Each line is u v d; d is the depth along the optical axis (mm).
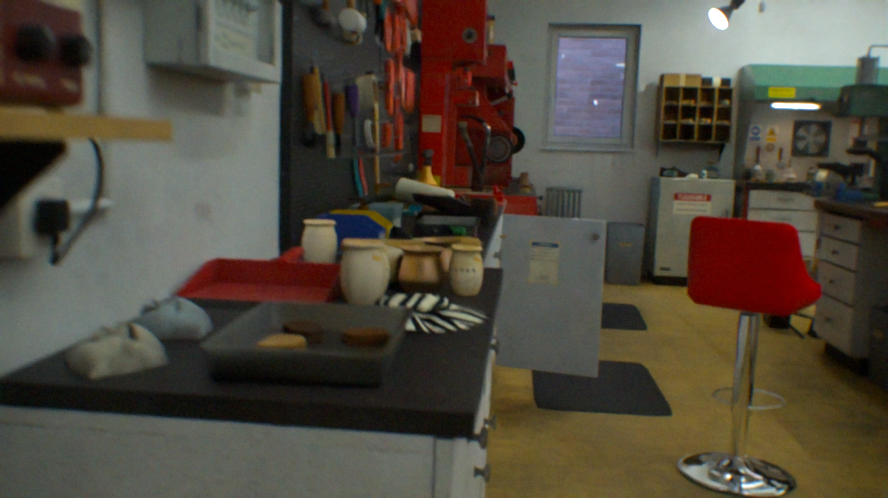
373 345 1064
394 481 841
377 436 837
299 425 844
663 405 3628
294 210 1957
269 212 1863
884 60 6900
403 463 838
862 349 4219
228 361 897
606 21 7094
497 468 2867
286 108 1897
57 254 1023
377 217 2281
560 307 3618
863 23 6881
